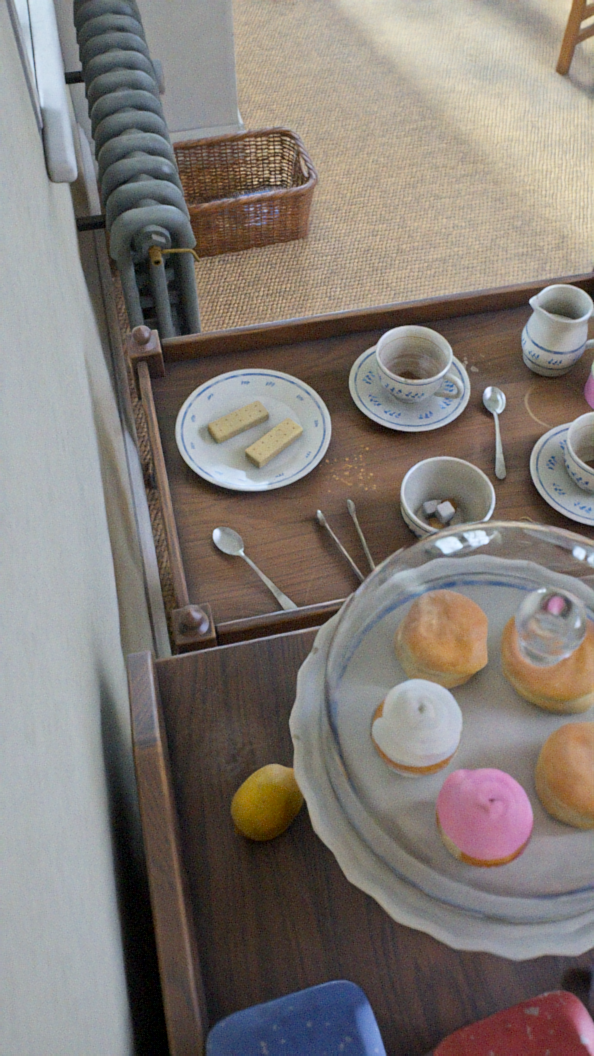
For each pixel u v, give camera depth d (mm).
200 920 628
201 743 698
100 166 1497
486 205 2436
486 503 998
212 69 2322
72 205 1493
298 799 640
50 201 1058
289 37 2897
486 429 1104
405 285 2261
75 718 543
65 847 440
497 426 1093
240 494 1048
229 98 2396
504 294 1193
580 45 2880
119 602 1004
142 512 1698
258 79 2764
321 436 1080
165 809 596
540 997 493
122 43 1647
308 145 2580
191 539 1014
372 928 626
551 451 1070
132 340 1119
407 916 535
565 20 2963
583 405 1126
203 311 2207
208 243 2278
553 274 2287
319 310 2211
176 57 2276
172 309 2023
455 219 2403
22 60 1024
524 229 2382
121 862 632
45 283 831
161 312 1529
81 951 433
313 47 2865
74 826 474
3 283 572
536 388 1141
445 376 1069
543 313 1084
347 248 2337
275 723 707
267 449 1062
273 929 625
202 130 2446
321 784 581
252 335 1152
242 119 2649
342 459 1077
